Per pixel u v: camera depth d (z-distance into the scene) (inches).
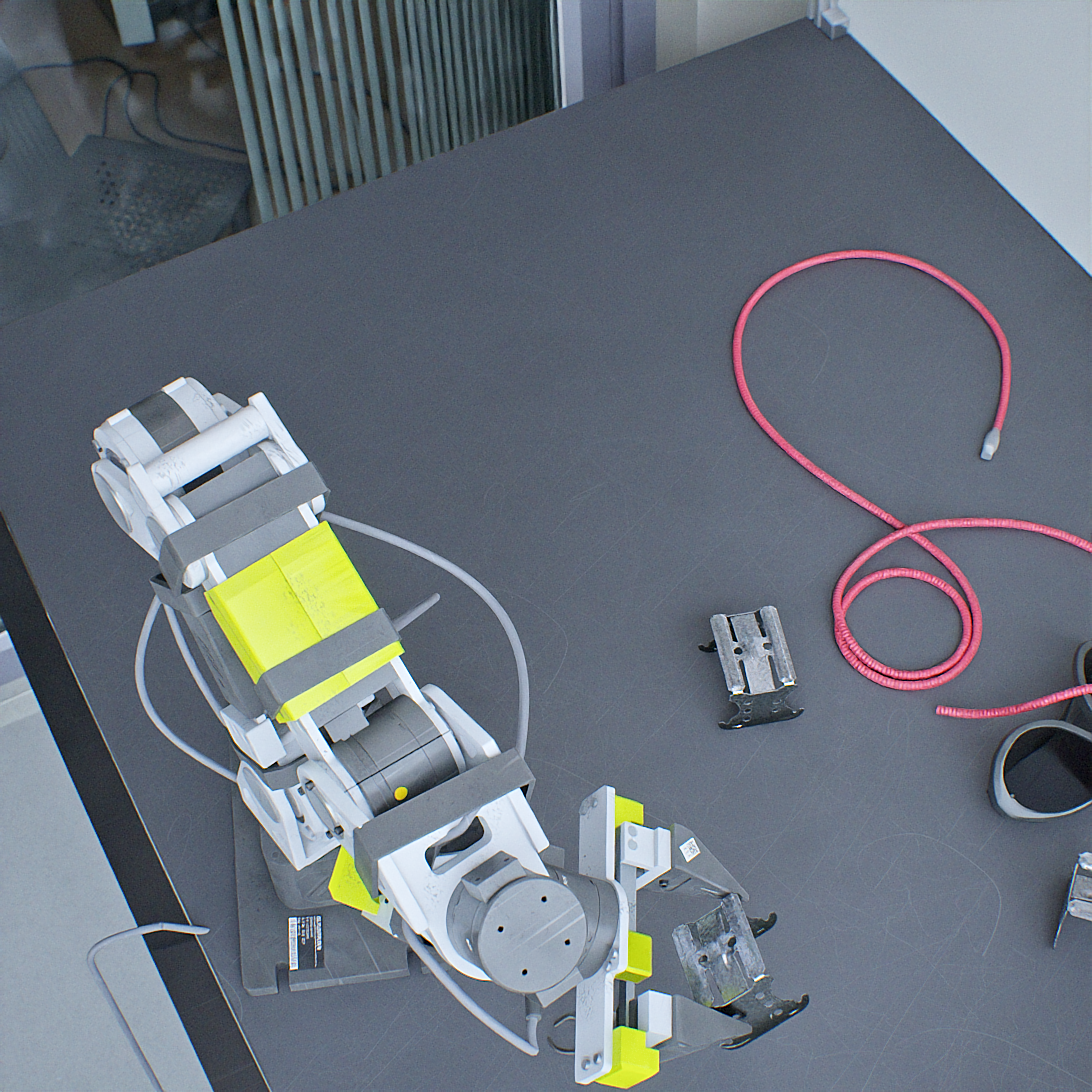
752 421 57.24
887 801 49.64
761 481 55.91
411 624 53.54
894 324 59.26
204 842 49.82
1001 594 53.24
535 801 50.12
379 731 39.00
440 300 60.67
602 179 63.56
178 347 60.02
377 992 47.18
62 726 52.21
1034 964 46.78
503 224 62.53
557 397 58.11
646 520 55.27
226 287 61.45
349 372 59.08
